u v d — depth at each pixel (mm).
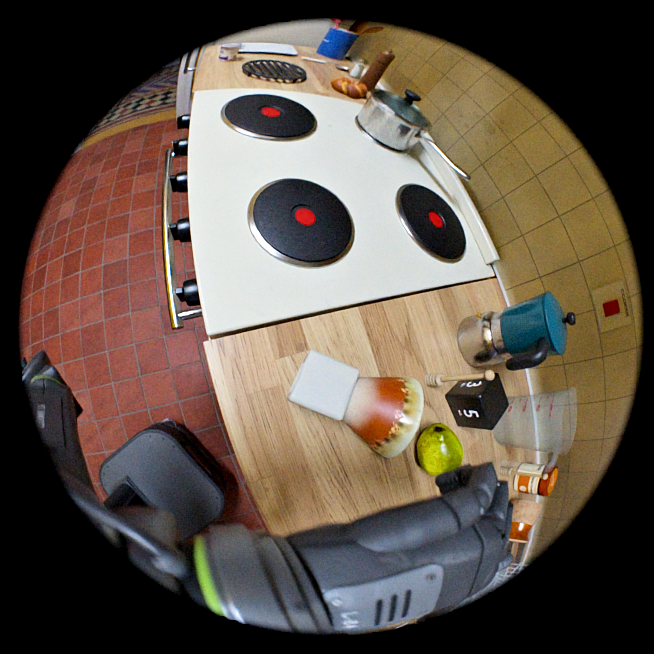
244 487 952
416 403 217
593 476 258
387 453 220
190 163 272
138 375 890
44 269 706
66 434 71
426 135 496
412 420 209
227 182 287
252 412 242
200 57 440
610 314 252
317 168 354
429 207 430
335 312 306
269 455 237
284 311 279
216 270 258
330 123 403
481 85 311
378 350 318
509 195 404
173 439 702
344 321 308
